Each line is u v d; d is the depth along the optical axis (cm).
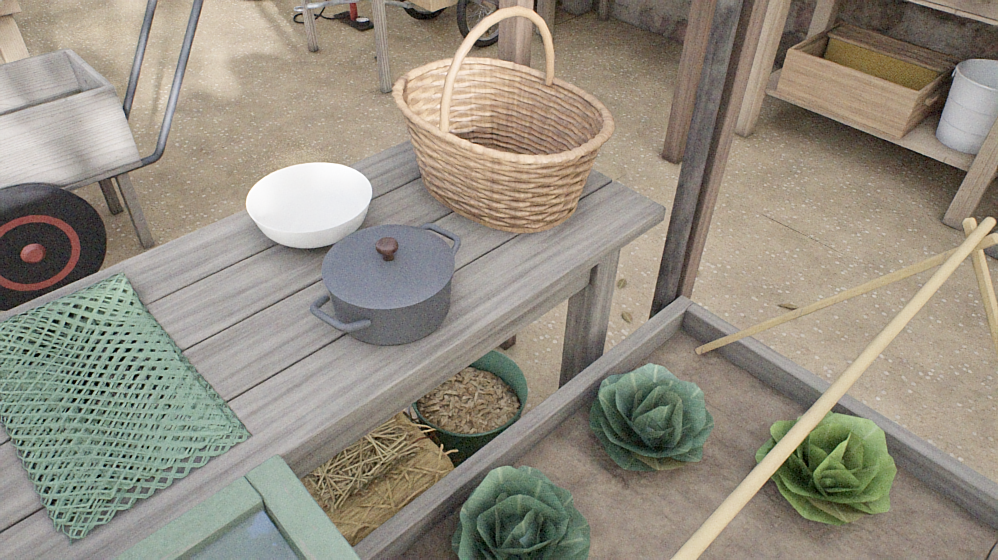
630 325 213.0
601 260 120.6
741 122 296.0
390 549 101.5
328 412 92.0
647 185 269.9
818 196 266.7
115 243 236.9
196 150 282.3
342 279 97.9
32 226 196.7
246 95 317.5
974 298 225.6
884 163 285.6
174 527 71.2
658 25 378.8
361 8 398.1
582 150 109.6
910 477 116.2
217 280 110.8
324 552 71.2
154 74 331.6
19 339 100.2
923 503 112.6
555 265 115.3
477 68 134.1
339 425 92.1
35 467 84.9
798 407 126.6
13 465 85.1
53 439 87.2
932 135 262.3
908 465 116.4
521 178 111.4
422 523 104.4
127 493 82.3
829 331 212.8
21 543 77.7
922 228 252.9
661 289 138.9
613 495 112.5
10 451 86.5
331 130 296.4
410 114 117.0
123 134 208.6
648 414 113.0
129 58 343.4
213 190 261.7
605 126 115.2
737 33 108.6
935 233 250.9
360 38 367.5
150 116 302.2
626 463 112.6
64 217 201.3
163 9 391.2
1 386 92.9
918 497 113.5
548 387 194.4
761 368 130.3
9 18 236.8
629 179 273.0
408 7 343.3
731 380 131.4
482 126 140.3
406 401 105.7
